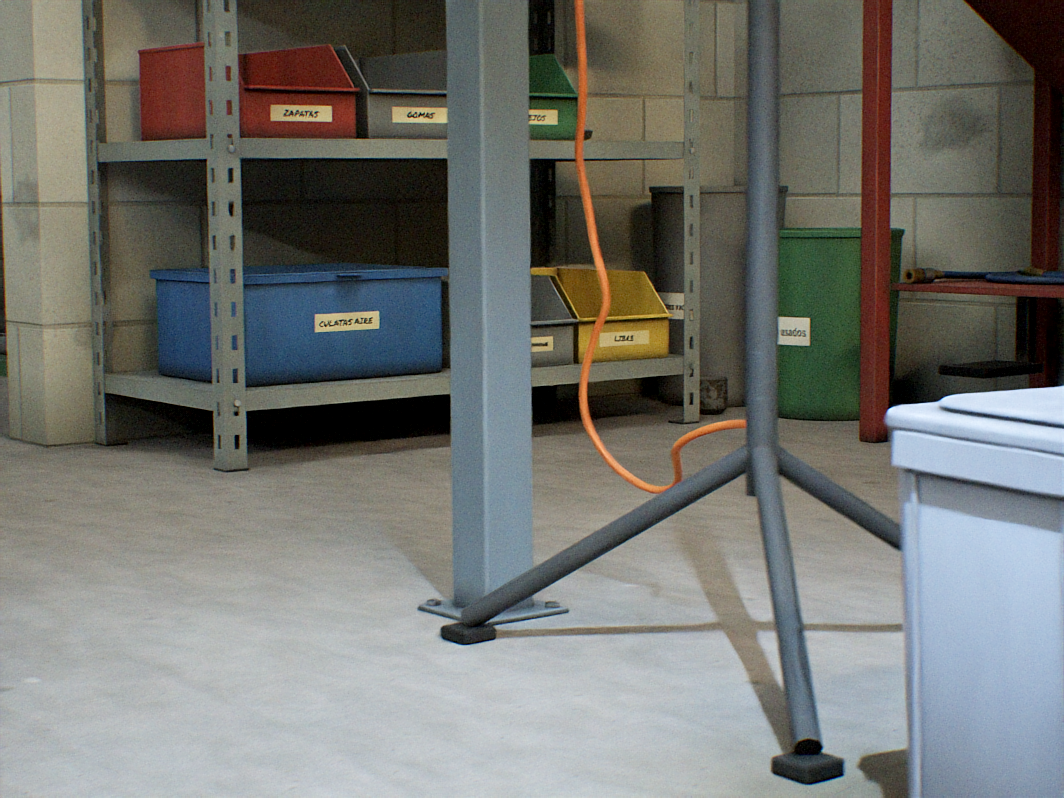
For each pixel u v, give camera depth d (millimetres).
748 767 1496
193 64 3159
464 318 2001
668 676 1774
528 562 2033
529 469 2025
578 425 3615
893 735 1579
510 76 1972
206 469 3092
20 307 3402
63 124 3328
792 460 1758
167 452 3293
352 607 2074
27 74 3314
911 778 1317
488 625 1920
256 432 3550
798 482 1769
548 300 3516
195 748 1559
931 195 3827
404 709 1670
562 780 1468
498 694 1716
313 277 3172
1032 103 3627
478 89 1955
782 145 4129
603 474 3005
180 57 3189
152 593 2154
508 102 1973
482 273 1973
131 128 3403
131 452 3297
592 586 2172
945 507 1261
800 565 2281
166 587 2185
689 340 3639
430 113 3256
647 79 4084
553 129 3410
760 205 1717
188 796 1436
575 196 3995
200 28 3466
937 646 1280
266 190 3570
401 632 1956
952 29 3759
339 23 3634
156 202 3442
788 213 4130
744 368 3881
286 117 3095
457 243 2001
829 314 3619
